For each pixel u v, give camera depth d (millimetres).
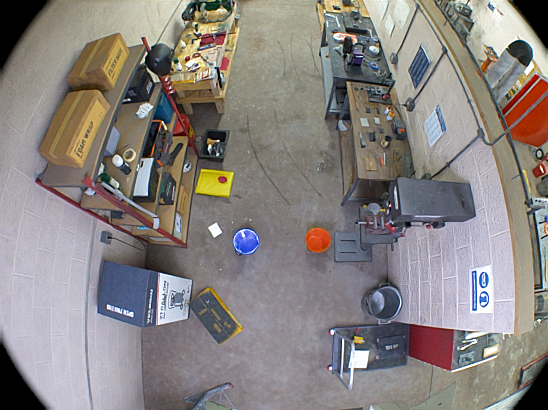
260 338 2767
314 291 2945
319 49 4172
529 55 1139
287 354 2711
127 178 1774
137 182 1982
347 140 3310
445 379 2530
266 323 2824
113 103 1435
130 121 1937
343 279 2989
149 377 2540
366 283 2973
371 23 3233
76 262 1701
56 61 1212
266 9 4614
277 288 2952
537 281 2895
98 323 1903
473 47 4079
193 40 2985
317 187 3338
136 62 1573
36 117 1162
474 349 1784
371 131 2569
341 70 2840
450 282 1727
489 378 2456
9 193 998
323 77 3683
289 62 4036
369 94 2684
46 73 1149
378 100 2677
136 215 1721
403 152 2504
